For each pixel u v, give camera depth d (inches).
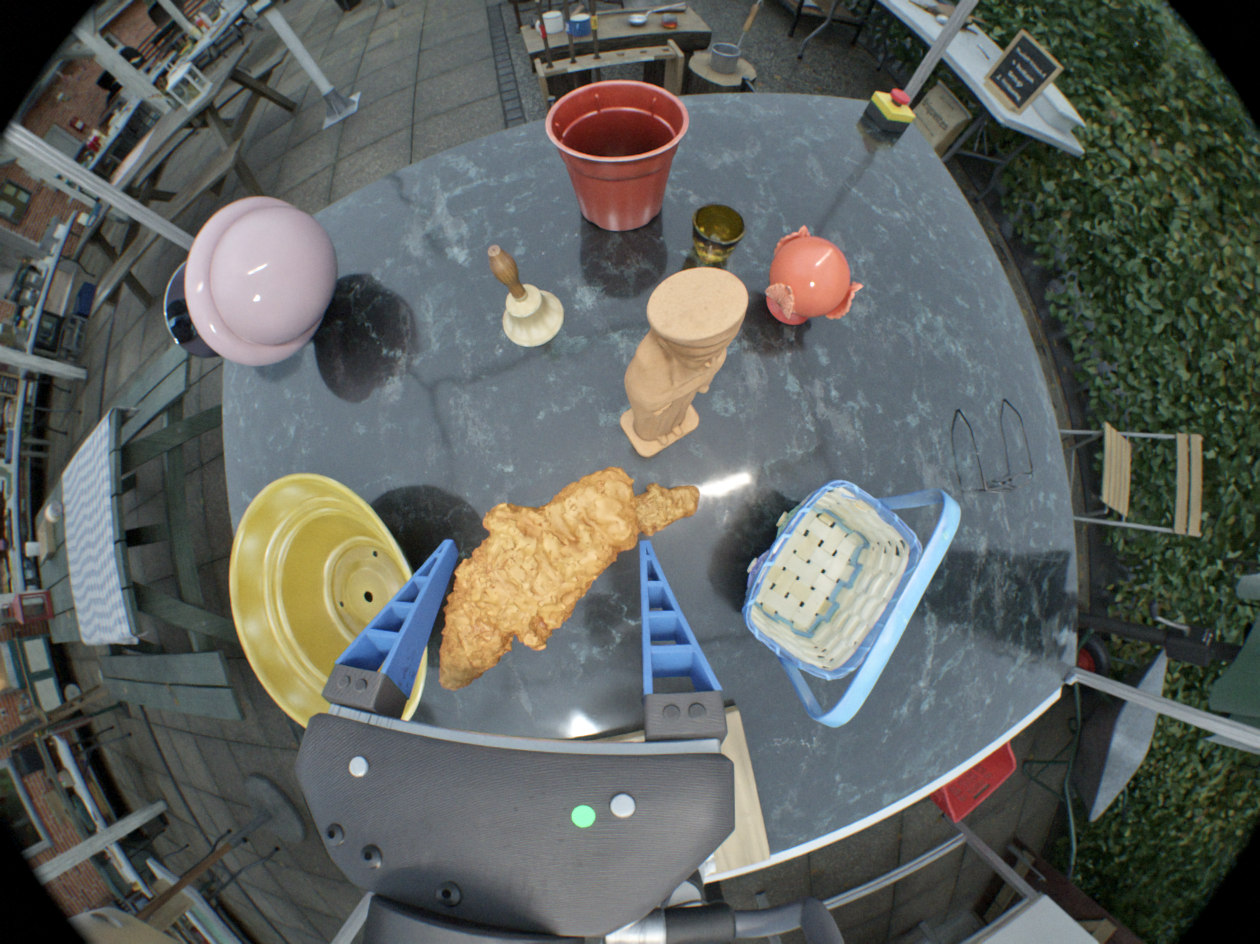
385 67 57.28
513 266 14.03
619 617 18.39
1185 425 25.82
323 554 17.67
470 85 55.85
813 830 17.48
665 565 18.52
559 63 34.73
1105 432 33.32
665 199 19.62
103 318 55.13
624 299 19.25
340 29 60.51
